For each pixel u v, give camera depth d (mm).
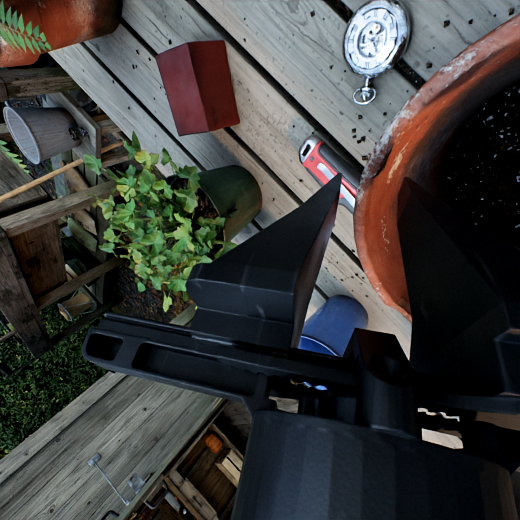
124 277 3108
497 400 58
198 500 2769
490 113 168
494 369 59
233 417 3316
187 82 275
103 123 1231
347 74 239
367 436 50
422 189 108
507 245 76
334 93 252
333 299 358
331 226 118
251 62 288
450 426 80
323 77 251
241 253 75
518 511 240
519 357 58
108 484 1516
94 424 1609
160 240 258
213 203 282
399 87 223
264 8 251
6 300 1766
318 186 307
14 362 3399
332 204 100
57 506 1399
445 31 193
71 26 303
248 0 255
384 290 157
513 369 57
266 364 70
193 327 81
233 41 293
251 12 258
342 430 52
